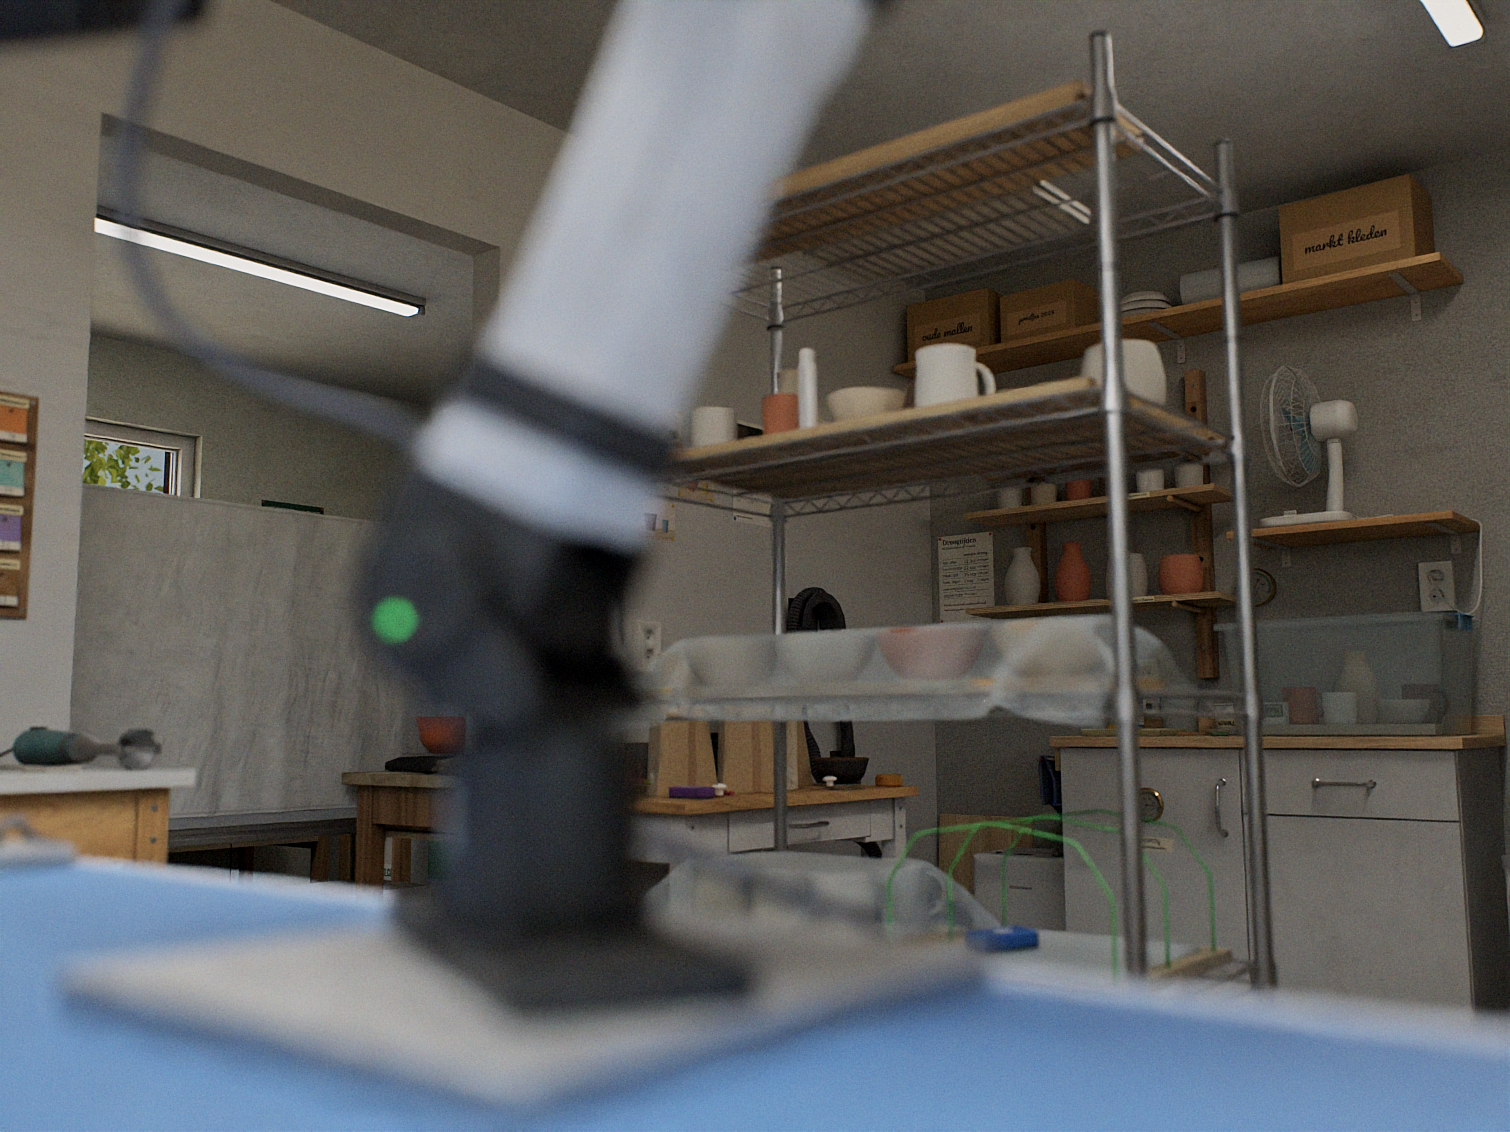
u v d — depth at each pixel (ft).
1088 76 10.360
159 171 12.013
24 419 7.665
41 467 7.793
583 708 1.378
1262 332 12.965
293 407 19.101
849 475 7.536
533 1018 1.065
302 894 2.272
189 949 1.717
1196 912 11.374
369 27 9.562
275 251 14.055
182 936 1.824
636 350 1.356
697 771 9.998
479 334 10.686
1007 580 13.733
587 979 1.098
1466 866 10.201
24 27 1.685
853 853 13.565
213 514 11.167
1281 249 12.187
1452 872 10.163
